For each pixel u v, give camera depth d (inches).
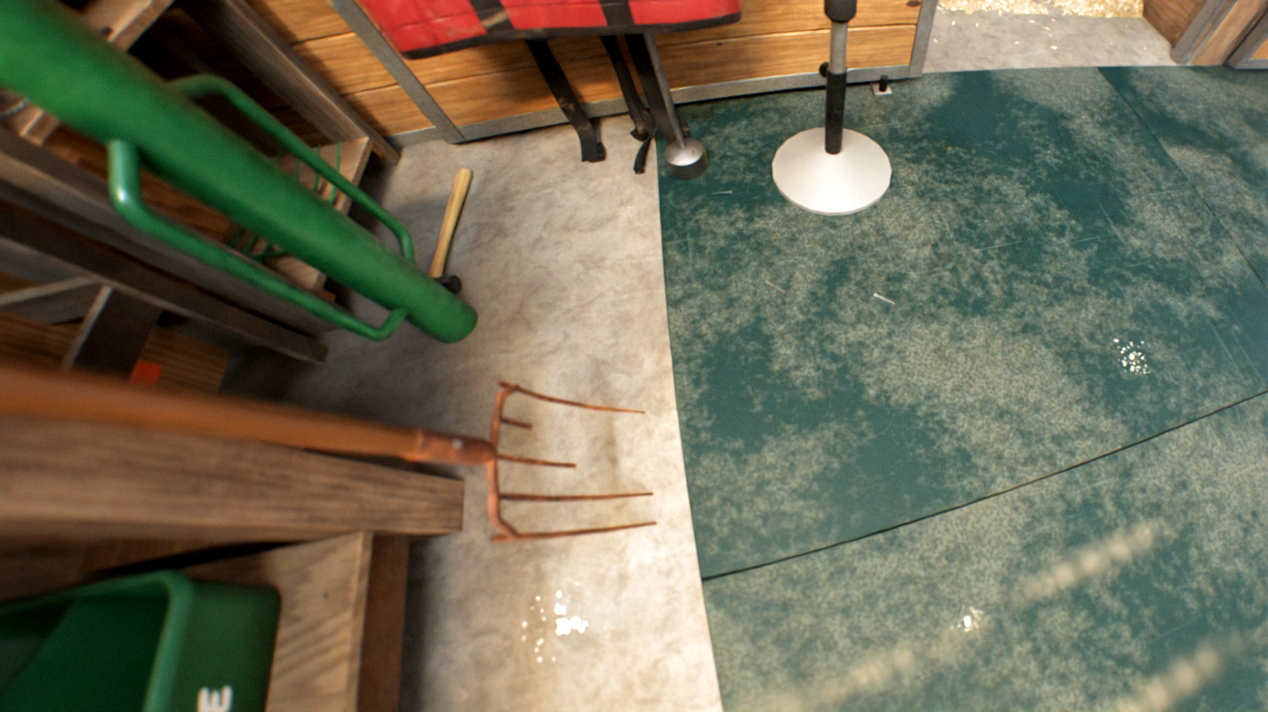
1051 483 31.39
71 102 11.72
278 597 17.48
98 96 12.15
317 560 18.65
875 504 29.84
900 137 46.37
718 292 36.14
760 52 42.32
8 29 9.89
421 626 23.55
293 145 20.56
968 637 26.46
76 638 12.56
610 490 28.56
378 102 36.43
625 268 36.39
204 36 27.26
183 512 12.61
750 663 24.85
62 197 16.44
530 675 23.21
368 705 17.90
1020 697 25.03
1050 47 58.30
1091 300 39.07
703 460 30.12
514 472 28.33
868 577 27.69
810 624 26.14
